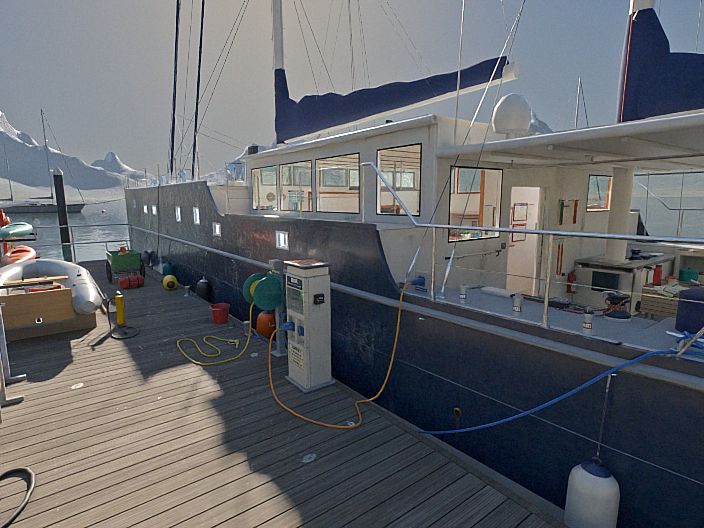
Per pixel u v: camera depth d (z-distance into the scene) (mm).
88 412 3578
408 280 4416
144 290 8342
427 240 4522
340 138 5646
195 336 5517
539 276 6235
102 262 12120
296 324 3952
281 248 5688
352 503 2483
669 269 7013
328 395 3837
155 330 5789
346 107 9890
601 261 6483
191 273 9517
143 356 4829
